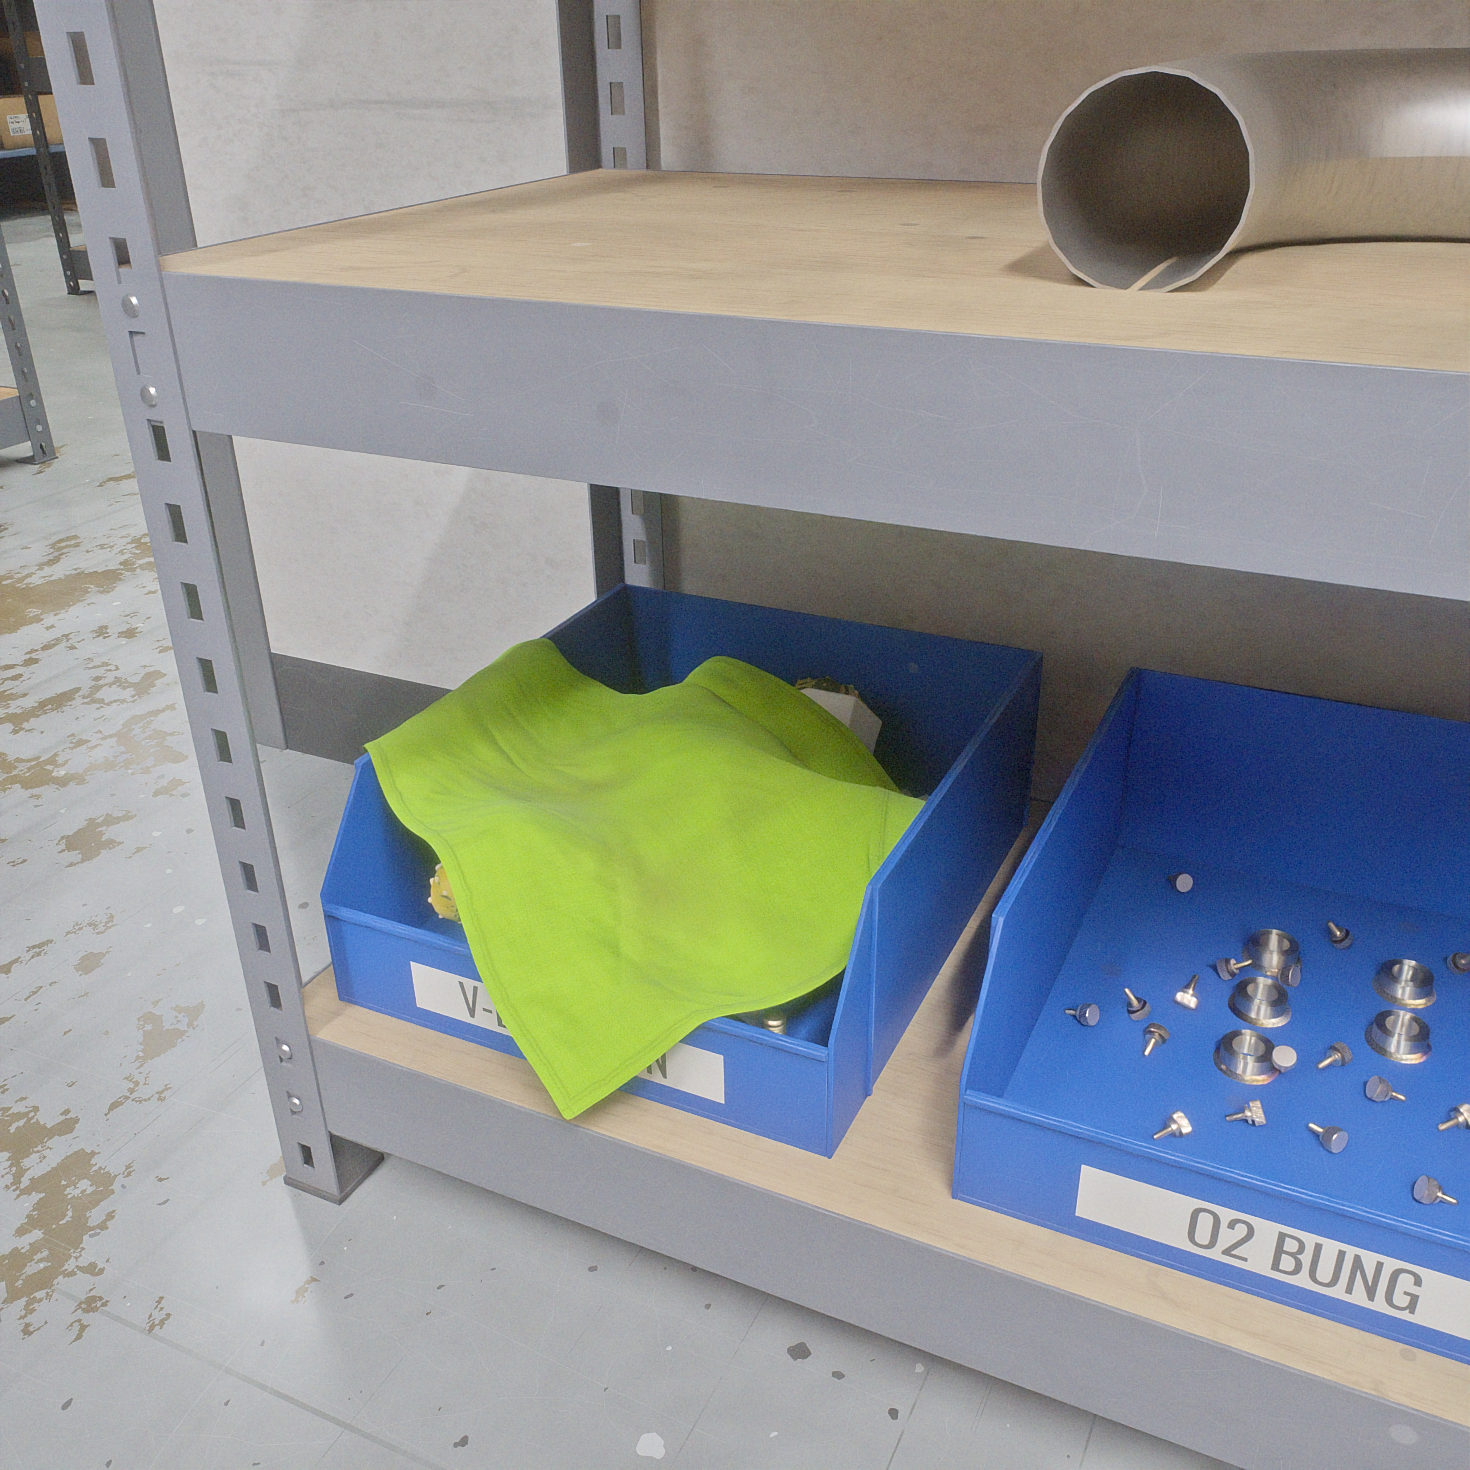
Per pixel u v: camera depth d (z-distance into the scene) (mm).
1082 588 933
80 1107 906
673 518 1047
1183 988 777
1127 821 920
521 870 721
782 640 976
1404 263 564
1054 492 466
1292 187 562
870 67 852
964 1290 640
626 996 698
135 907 1108
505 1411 706
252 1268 788
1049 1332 629
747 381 497
